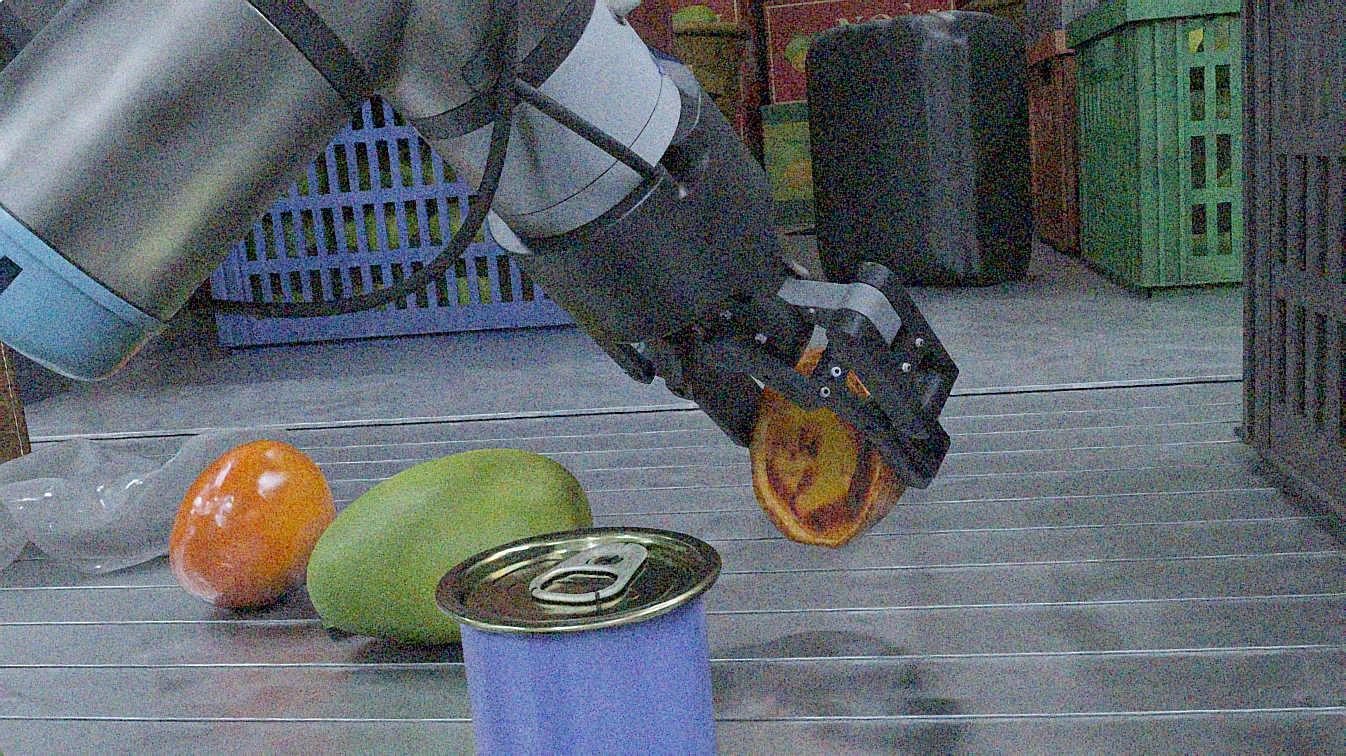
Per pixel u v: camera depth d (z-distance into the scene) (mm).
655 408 854
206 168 258
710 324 380
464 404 918
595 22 303
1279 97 536
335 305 310
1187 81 1142
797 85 3142
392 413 907
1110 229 1334
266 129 263
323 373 1167
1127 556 489
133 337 270
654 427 806
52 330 252
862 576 497
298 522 497
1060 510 559
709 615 470
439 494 441
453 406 914
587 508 474
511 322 1293
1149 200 1168
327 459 790
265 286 1330
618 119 311
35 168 244
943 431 409
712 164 330
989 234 1371
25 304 247
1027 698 375
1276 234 548
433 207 1404
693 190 326
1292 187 522
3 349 707
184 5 250
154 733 405
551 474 459
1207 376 791
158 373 1269
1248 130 565
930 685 393
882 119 1382
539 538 280
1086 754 340
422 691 422
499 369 1068
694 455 722
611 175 317
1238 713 355
